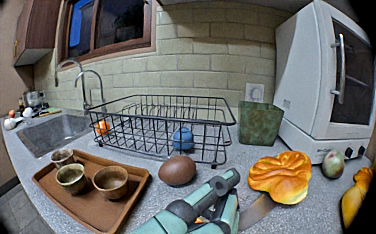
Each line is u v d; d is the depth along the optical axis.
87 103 0.710
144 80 0.640
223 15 0.459
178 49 0.556
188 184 0.248
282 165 0.191
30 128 0.473
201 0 0.455
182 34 0.532
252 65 0.490
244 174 0.262
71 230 0.109
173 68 0.588
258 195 0.195
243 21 0.443
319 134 0.195
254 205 0.170
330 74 0.153
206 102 0.591
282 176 0.162
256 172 0.215
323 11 0.110
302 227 0.093
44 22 0.589
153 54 0.592
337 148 0.177
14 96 0.784
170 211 0.068
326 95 0.170
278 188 0.153
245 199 0.193
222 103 0.572
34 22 0.491
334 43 0.118
